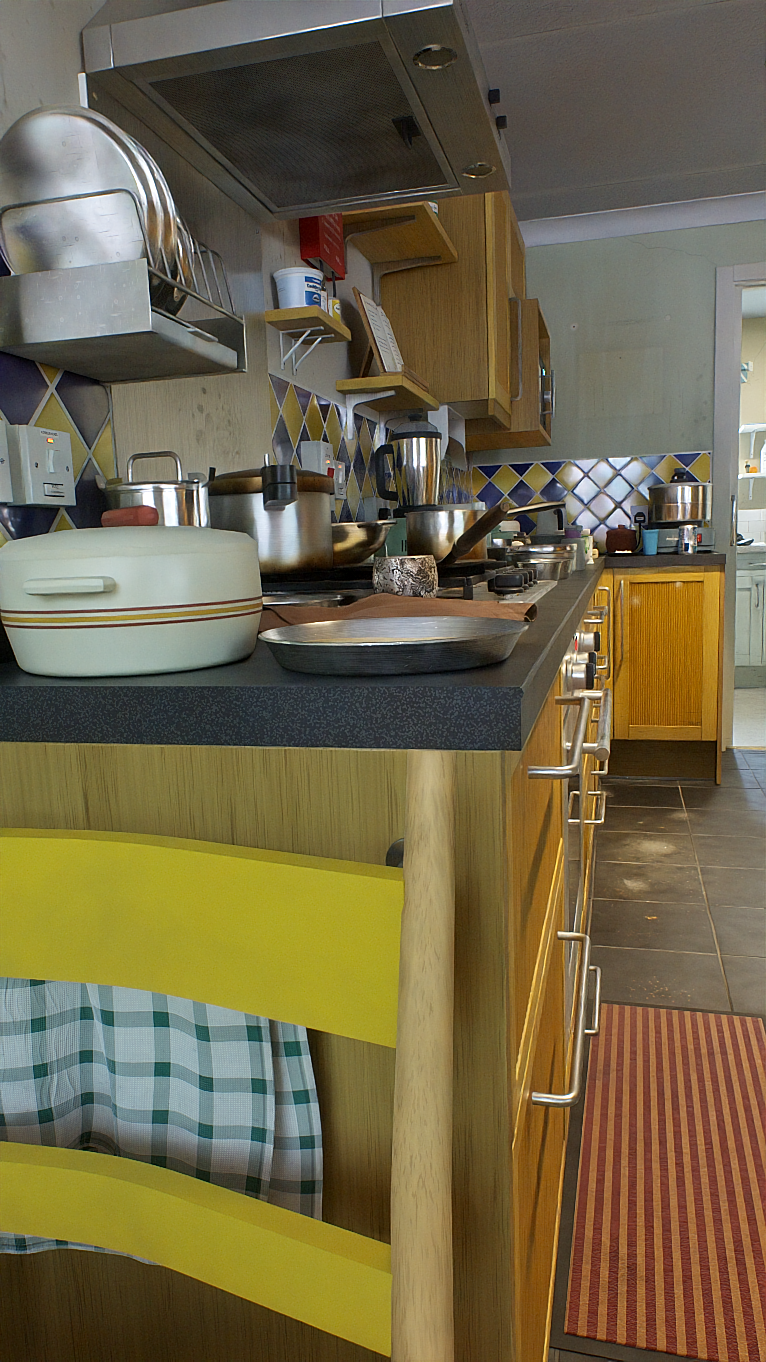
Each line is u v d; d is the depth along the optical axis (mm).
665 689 3636
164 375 1179
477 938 571
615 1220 1339
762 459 5967
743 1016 1888
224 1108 563
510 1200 598
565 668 1205
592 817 2576
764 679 5807
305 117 1331
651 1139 1515
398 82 1241
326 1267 441
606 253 3987
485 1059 583
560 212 3885
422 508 2289
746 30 2526
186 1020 561
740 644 5755
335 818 582
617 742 3771
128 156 926
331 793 580
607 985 2052
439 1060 416
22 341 968
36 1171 511
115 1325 694
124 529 656
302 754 581
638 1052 1771
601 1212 1356
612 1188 1405
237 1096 561
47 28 1116
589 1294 1211
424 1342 416
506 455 4229
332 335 1917
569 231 3994
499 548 1986
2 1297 718
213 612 659
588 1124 1561
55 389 1120
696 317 3940
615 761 3786
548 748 949
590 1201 1380
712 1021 1873
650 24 2478
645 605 3603
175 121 1331
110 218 953
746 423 6066
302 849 591
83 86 1179
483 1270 608
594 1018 1449
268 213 1695
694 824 3157
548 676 754
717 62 2693
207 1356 677
